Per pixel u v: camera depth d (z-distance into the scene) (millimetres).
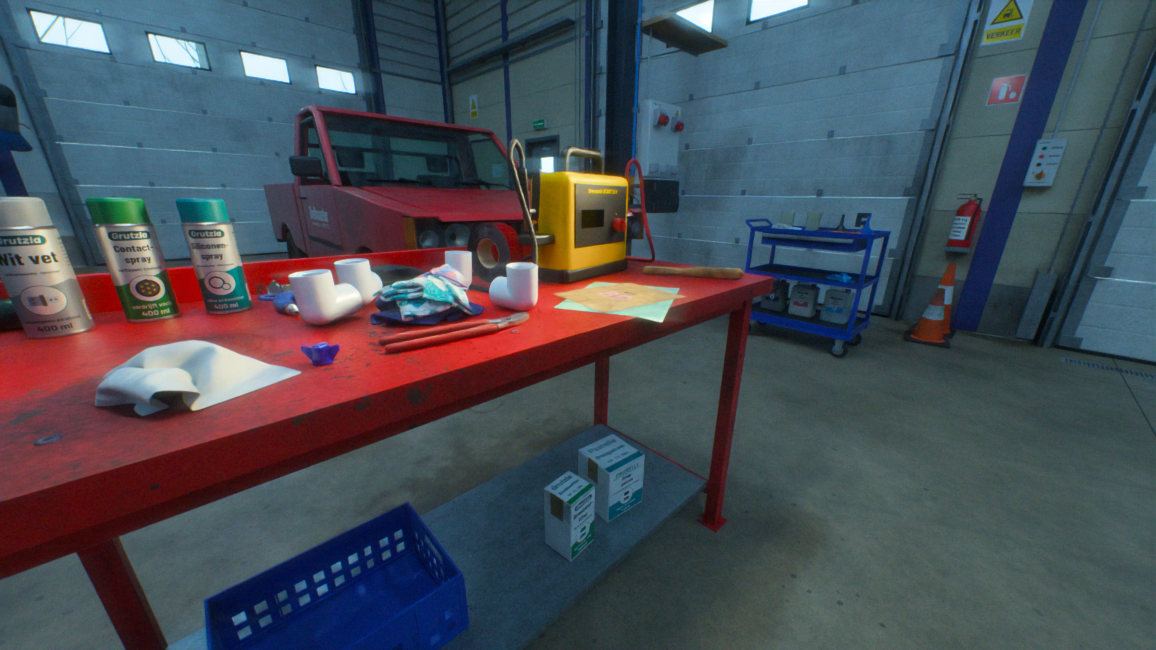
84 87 5686
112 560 785
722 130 4871
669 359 2946
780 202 4574
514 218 2208
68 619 1101
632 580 1240
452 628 911
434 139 4213
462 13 8248
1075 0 2914
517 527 1206
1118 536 1436
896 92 3669
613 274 1180
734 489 1637
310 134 7549
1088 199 3063
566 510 1049
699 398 2378
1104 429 2121
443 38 8666
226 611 830
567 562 1094
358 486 1618
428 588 1002
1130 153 2874
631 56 3357
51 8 5357
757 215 4787
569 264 1021
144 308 677
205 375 445
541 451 1859
